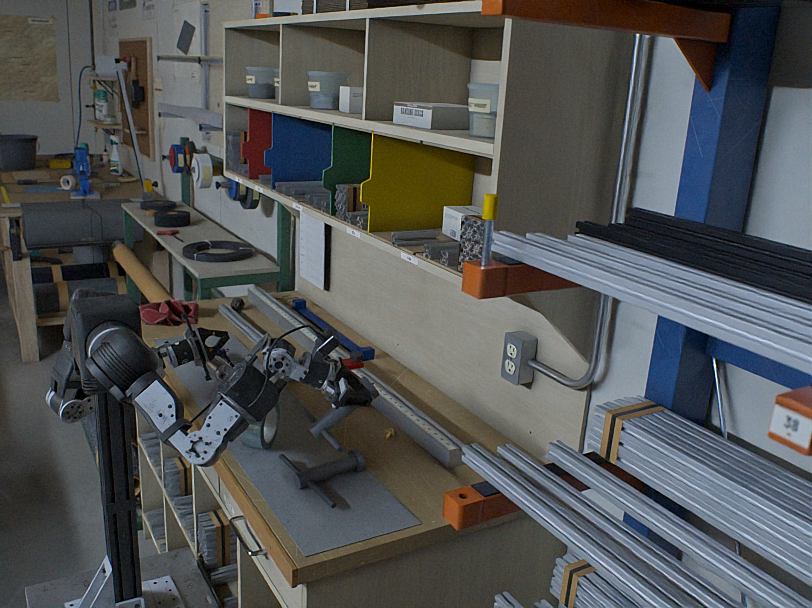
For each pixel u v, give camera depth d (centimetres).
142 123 479.0
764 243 93.7
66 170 535.4
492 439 175.1
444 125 149.8
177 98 407.7
